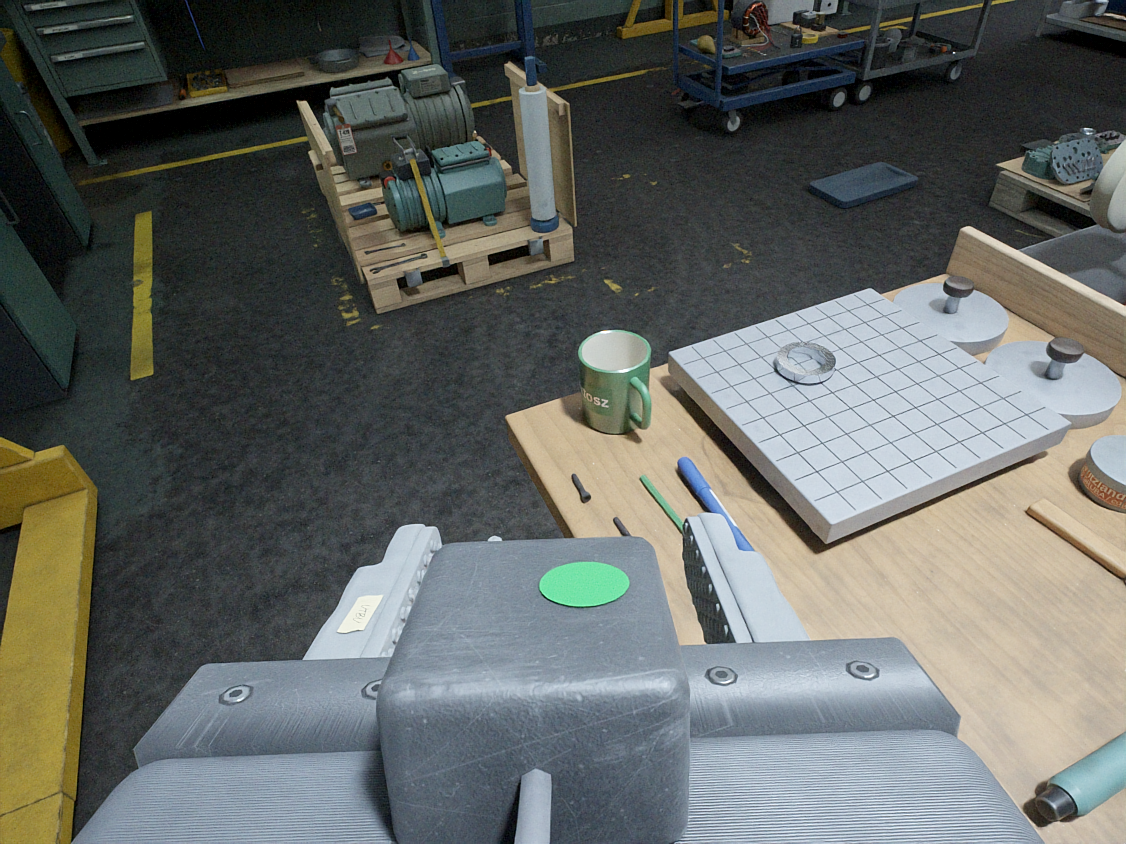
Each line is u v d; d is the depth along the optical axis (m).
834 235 2.877
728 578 0.157
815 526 0.666
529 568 0.092
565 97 4.285
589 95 4.288
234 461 2.087
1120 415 0.794
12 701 1.468
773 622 0.139
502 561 0.094
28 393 2.304
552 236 2.727
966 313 0.915
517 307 2.612
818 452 0.707
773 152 3.519
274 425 2.197
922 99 3.943
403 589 0.159
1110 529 0.681
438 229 2.749
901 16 5.200
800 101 4.022
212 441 2.157
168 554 1.842
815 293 2.573
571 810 0.073
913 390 0.768
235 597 1.732
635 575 0.089
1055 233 2.765
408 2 4.608
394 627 0.148
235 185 3.576
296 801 0.083
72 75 3.599
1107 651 0.590
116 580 1.790
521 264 2.798
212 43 4.325
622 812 0.073
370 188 3.149
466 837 0.074
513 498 1.920
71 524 1.822
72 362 2.507
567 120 2.474
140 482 2.044
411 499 1.938
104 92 4.179
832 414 0.747
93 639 1.666
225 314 2.685
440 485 1.970
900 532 0.692
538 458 0.794
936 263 2.679
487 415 2.177
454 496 1.937
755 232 2.931
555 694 0.069
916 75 4.239
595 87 4.391
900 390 0.769
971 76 4.175
